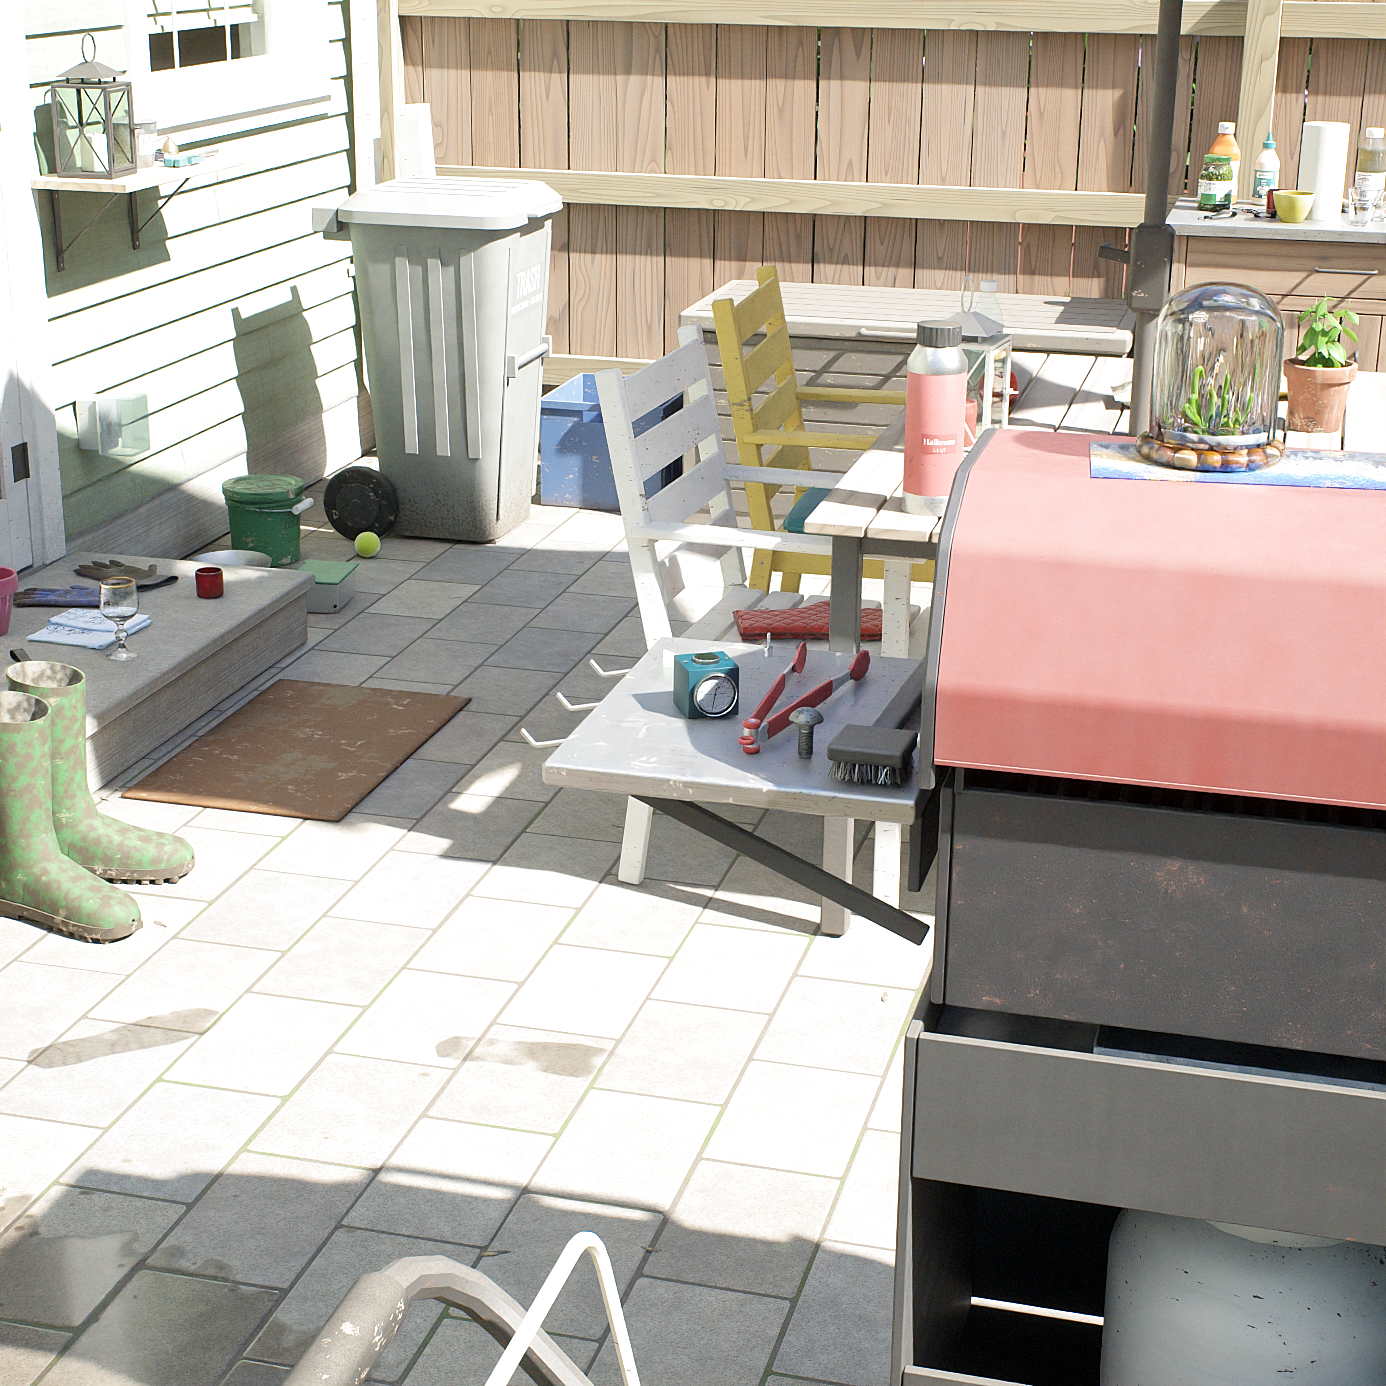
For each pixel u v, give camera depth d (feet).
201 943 12.806
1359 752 6.278
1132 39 21.110
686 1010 12.098
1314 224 19.351
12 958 12.613
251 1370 9.165
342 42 22.266
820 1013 12.086
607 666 17.375
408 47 22.840
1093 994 6.748
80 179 17.061
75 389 18.000
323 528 20.962
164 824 14.402
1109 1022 6.762
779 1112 11.110
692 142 22.410
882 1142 10.860
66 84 16.917
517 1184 10.477
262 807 14.600
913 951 12.795
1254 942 6.575
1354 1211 6.656
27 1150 10.722
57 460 17.744
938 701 6.539
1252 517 6.486
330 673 17.159
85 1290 9.674
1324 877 6.466
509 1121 11.008
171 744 15.726
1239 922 6.569
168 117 18.784
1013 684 6.478
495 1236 10.083
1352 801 6.323
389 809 14.668
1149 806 6.550
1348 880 6.451
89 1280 9.743
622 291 23.036
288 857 13.939
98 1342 9.334
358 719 16.174
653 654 8.056
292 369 21.794
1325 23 20.539
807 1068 11.523
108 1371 9.156
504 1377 3.416
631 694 7.658
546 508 21.712
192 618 16.551
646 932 12.992
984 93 21.582
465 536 20.444
